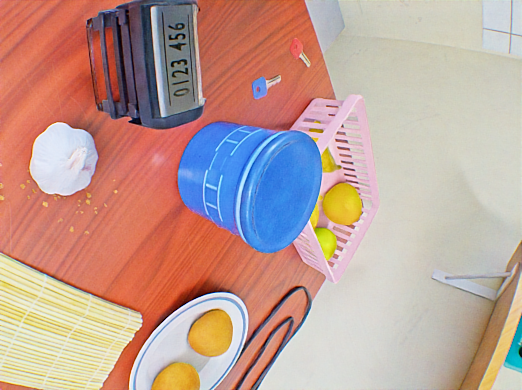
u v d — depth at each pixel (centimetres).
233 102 35.5
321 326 66.1
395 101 96.2
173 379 35.2
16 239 21.3
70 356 26.1
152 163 29.9
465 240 64.5
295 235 33.4
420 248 67.9
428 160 80.0
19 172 20.5
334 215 54.6
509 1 73.9
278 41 38.2
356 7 113.8
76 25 20.7
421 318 59.1
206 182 29.4
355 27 122.1
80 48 21.6
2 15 16.1
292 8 38.3
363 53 116.2
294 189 31.4
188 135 32.2
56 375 25.1
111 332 29.2
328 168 49.6
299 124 44.2
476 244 62.9
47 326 24.0
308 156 31.7
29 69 19.0
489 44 90.7
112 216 28.0
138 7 16.0
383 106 96.7
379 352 58.4
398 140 87.3
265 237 29.9
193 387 37.3
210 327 37.8
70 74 21.6
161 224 32.6
